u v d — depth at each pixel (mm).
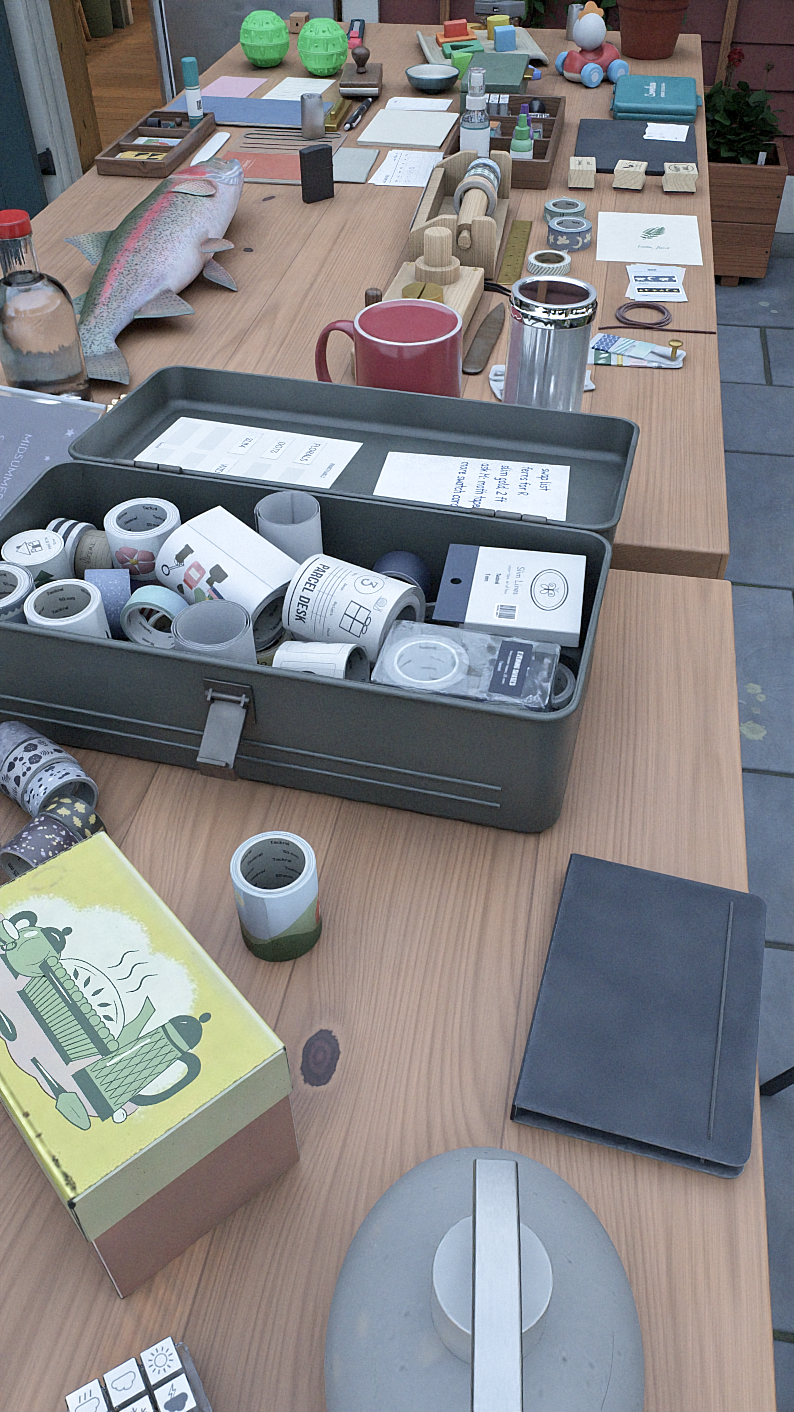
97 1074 385
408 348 782
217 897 551
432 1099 473
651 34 1683
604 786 604
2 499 782
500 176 1212
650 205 1252
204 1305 414
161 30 3270
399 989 512
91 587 592
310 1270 422
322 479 732
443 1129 463
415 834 580
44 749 577
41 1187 446
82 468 686
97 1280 420
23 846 533
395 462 753
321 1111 469
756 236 2784
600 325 1025
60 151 3227
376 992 511
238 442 773
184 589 612
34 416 806
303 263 1137
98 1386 368
